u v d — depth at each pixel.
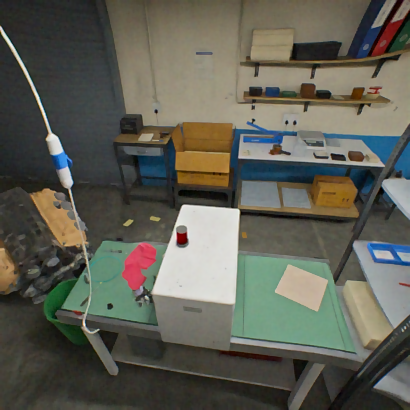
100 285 1.454
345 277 2.399
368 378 1.215
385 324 1.356
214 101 2.925
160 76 2.848
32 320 2.103
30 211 2.086
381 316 1.388
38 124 3.393
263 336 1.205
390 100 2.422
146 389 1.694
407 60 2.472
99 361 1.839
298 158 2.534
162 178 3.607
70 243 2.129
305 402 1.637
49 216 2.176
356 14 2.323
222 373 1.573
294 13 2.344
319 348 1.153
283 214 2.905
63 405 1.665
